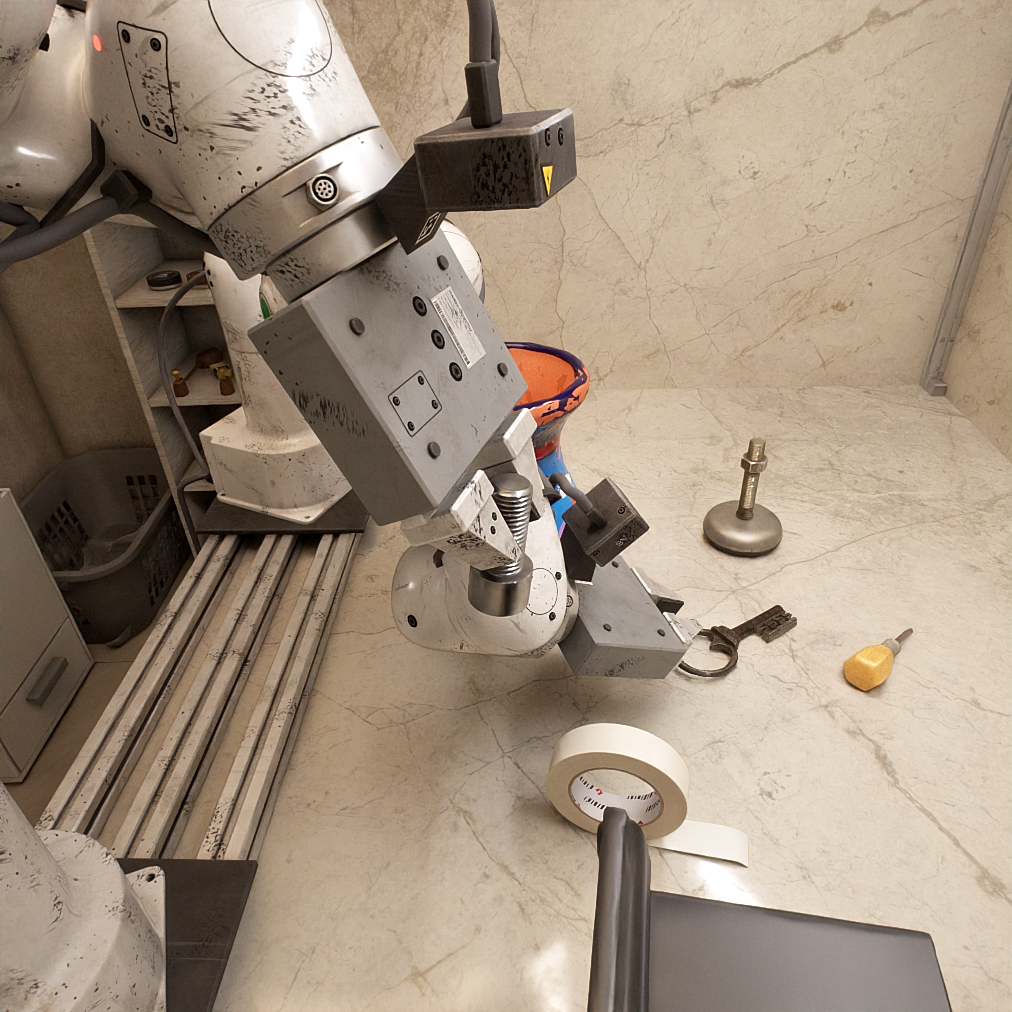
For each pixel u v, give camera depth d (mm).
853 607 702
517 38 855
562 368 616
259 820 528
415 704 625
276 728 572
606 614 532
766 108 885
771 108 885
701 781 555
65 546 2070
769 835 518
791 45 849
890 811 529
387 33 857
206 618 709
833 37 843
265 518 794
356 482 288
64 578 1696
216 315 1959
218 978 422
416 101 895
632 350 1063
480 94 232
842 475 887
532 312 1037
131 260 1706
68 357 2024
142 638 1906
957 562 749
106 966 361
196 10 229
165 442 1844
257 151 246
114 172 275
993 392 930
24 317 1960
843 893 483
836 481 877
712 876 496
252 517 796
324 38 255
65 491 2104
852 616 692
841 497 850
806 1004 244
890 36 840
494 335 345
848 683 627
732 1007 244
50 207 285
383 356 276
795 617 681
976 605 698
